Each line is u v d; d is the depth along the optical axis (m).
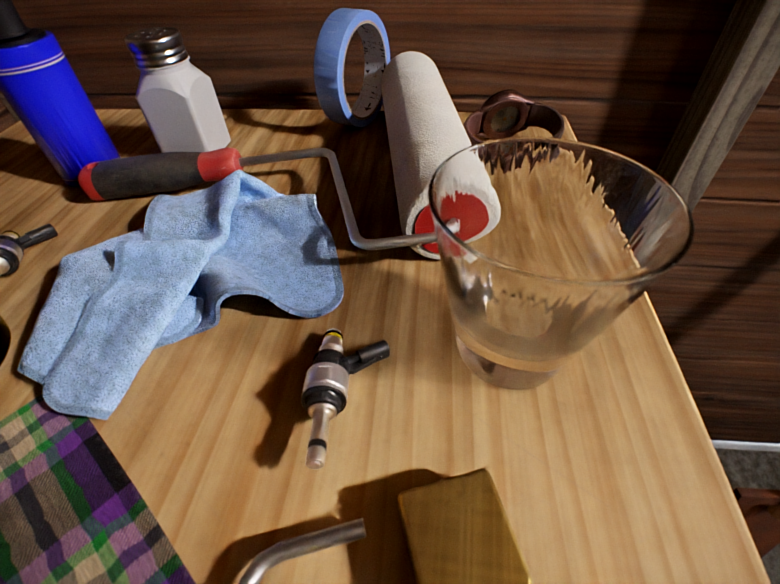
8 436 0.177
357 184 0.317
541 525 0.151
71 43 0.434
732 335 0.698
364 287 0.239
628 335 0.211
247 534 0.151
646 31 0.381
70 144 0.298
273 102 0.467
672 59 0.397
